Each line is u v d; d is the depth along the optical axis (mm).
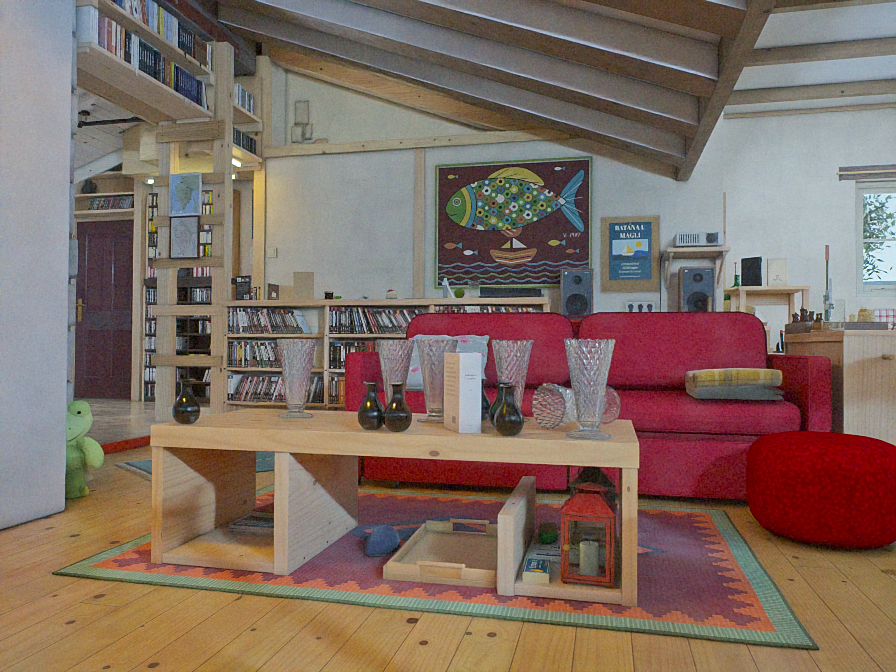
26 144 2393
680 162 4481
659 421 2746
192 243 4982
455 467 2943
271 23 5050
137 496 2833
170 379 5086
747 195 5733
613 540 1678
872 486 2068
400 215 5431
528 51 3945
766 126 5708
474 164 5277
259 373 5066
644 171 5003
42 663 1346
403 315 4659
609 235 5039
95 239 7219
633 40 3173
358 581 1807
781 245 5665
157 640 1454
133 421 5064
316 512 2033
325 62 5652
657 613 1603
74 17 3740
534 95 4589
